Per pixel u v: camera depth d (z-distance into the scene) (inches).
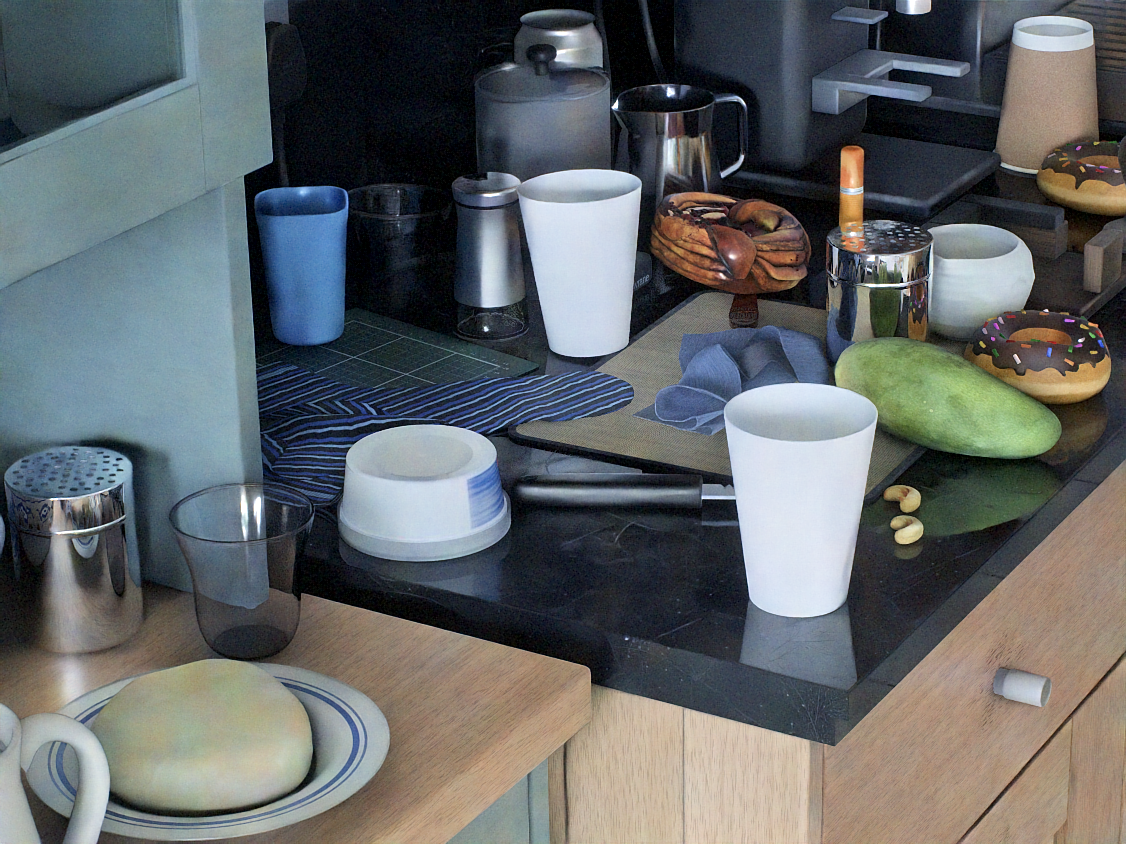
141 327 64.45
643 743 64.54
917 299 75.23
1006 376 74.65
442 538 67.33
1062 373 74.36
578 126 81.57
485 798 59.86
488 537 67.92
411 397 76.13
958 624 68.77
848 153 76.78
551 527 69.00
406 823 57.26
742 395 64.67
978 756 71.69
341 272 79.19
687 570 66.72
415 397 76.13
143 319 64.33
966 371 71.78
